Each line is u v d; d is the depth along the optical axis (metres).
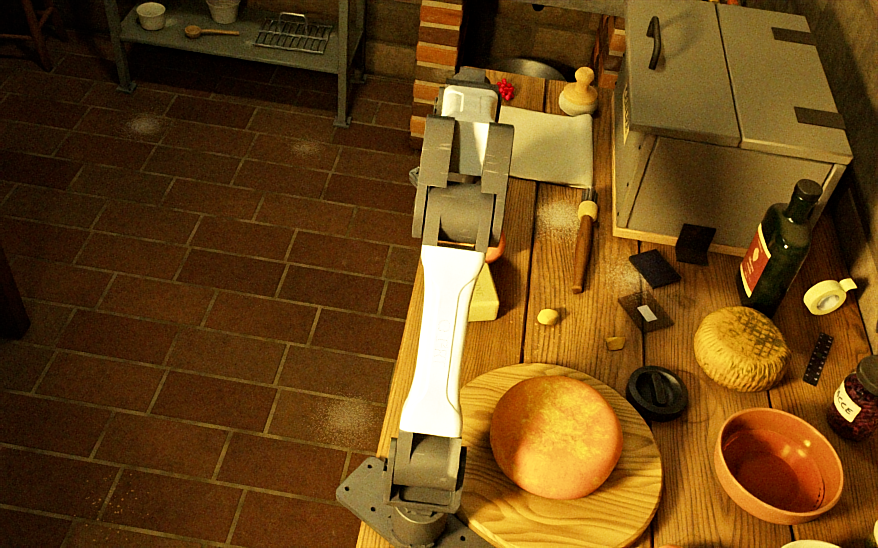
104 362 2.166
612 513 0.991
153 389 2.121
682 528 1.013
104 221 2.524
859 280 1.325
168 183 2.668
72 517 1.870
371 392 2.173
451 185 0.866
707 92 1.282
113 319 2.267
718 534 1.011
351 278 2.449
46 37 3.186
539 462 0.956
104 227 2.506
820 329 1.264
